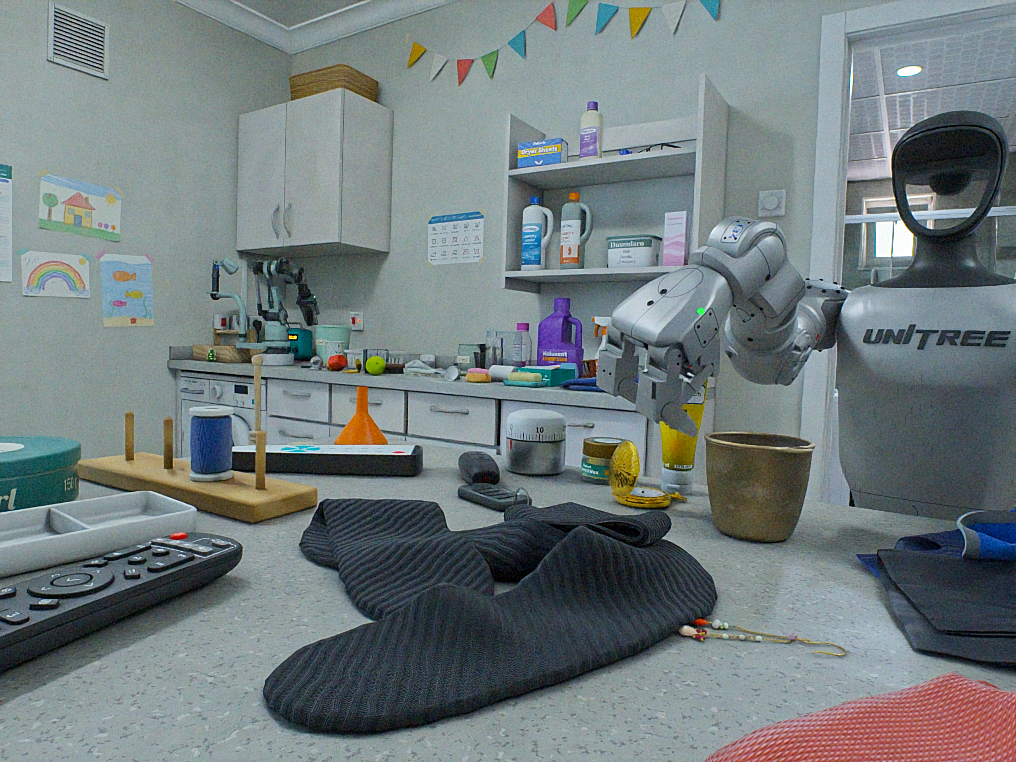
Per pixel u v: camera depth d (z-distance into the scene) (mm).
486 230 2689
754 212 2113
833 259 1979
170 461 545
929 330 688
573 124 2457
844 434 764
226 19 2978
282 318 2661
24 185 2350
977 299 673
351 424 775
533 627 291
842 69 1944
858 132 3810
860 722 209
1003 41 2607
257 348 2664
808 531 478
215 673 251
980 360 658
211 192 2991
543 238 2295
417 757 205
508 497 522
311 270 3275
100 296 2605
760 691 251
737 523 447
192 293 2944
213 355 2738
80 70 2471
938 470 689
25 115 2336
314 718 216
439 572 345
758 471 433
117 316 2666
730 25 2132
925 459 696
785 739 199
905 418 705
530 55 2548
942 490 689
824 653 282
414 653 263
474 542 373
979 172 696
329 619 304
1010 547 362
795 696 248
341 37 3100
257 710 227
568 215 2212
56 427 2495
